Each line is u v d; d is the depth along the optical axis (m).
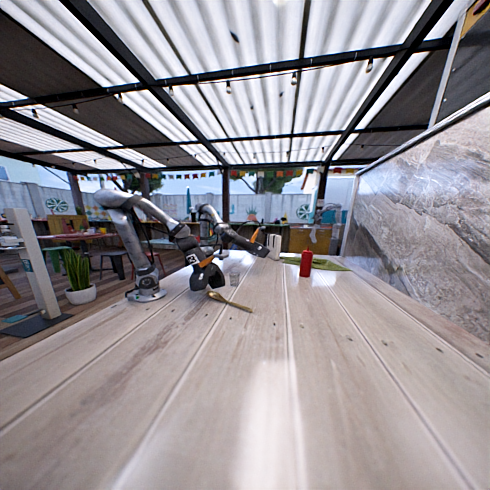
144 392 0.284
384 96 1.809
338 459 0.209
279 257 1.181
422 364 0.350
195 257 0.607
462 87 0.726
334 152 2.778
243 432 0.234
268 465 0.203
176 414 0.253
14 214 1.133
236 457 0.209
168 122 2.378
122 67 1.541
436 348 0.395
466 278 0.470
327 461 0.207
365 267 1.005
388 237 0.818
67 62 1.478
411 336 0.434
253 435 0.231
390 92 1.743
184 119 2.053
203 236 1.007
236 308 0.553
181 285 0.730
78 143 2.753
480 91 0.655
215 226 0.871
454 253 0.507
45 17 1.169
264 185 11.351
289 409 0.263
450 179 0.538
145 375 0.315
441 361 0.358
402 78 1.574
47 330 1.250
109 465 0.200
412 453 0.216
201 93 1.796
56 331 1.241
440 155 0.580
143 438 0.225
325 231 3.170
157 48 1.346
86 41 1.303
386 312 0.546
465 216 0.485
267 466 0.202
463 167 0.502
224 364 0.341
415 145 0.695
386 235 0.834
